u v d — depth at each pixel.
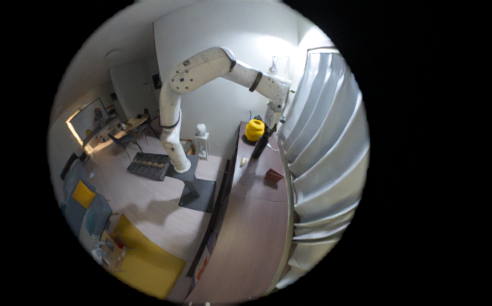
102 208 0.556
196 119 1.289
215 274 0.139
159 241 0.692
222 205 0.707
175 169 0.588
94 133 1.444
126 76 1.509
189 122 1.375
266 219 0.331
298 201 0.323
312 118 0.310
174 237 0.772
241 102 0.901
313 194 0.234
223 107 1.023
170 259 0.509
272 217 0.330
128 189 1.216
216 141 1.478
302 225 0.182
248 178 0.531
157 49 0.621
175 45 0.581
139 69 1.786
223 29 0.382
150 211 1.005
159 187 1.318
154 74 2.221
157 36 0.474
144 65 1.867
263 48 0.416
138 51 0.966
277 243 0.209
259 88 0.236
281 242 0.204
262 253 0.193
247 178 0.532
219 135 1.364
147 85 2.374
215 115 1.141
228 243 0.272
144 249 0.525
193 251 0.643
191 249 0.663
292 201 0.373
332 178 0.141
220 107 1.036
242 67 0.209
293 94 0.507
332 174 0.147
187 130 1.520
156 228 0.829
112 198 1.002
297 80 0.422
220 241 0.284
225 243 0.274
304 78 0.319
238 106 0.948
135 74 1.753
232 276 0.119
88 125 1.433
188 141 1.658
